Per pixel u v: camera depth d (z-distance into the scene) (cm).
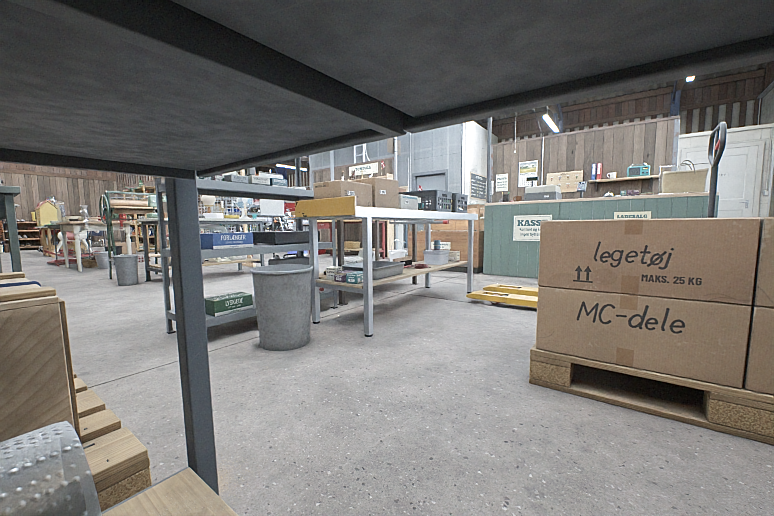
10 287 79.8
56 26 15.0
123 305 273.4
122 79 20.6
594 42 17.0
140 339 188.6
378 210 189.4
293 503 75.3
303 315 173.5
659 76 19.2
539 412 111.0
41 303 66.4
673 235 101.9
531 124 1001.4
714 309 97.6
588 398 119.4
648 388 125.7
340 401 119.8
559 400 118.4
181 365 60.3
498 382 132.8
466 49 17.7
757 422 93.1
